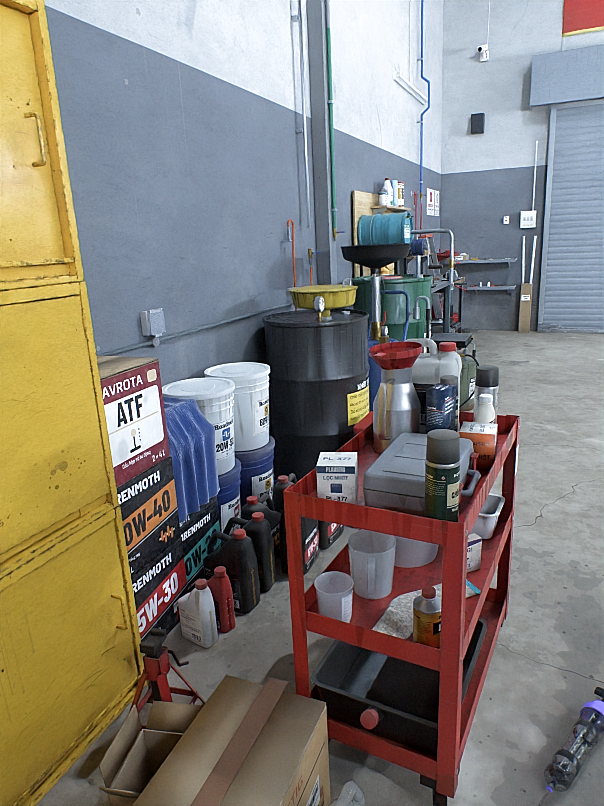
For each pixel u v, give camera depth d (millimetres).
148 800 1028
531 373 5194
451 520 1071
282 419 2997
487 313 7532
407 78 5557
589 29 6247
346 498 1231
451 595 1092
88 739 1503
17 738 1289
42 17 1208
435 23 6473
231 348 2907
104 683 1542
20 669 1284
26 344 1236
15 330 1208
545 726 1493
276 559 2353
